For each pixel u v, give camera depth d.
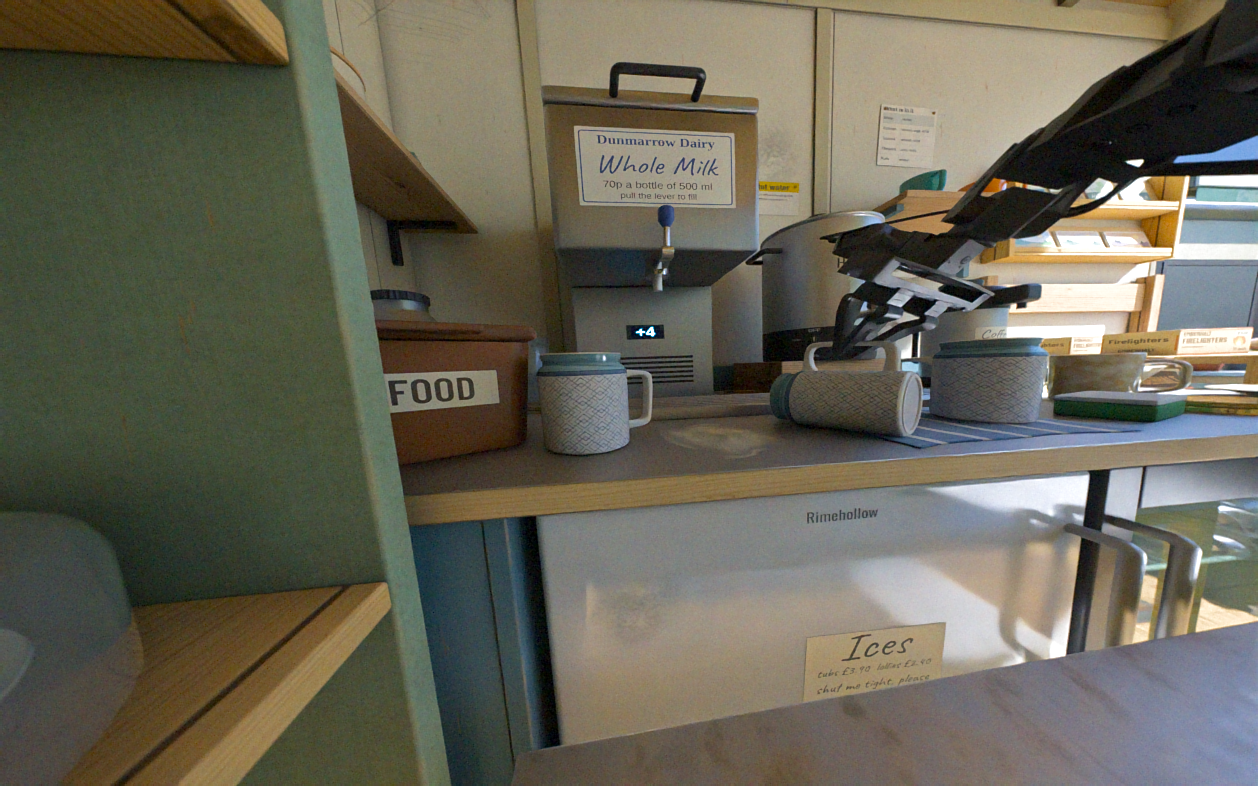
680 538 0.258
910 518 0.280
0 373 0.129
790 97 0.774
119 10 0.105
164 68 0.123
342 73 0.394
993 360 0.314
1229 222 1.893
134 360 0.134
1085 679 0.202
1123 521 0.303
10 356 0.129
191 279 0.132
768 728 0.181
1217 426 0.288
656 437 0.319
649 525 0.253
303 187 0.133
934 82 0.809
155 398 0.136
